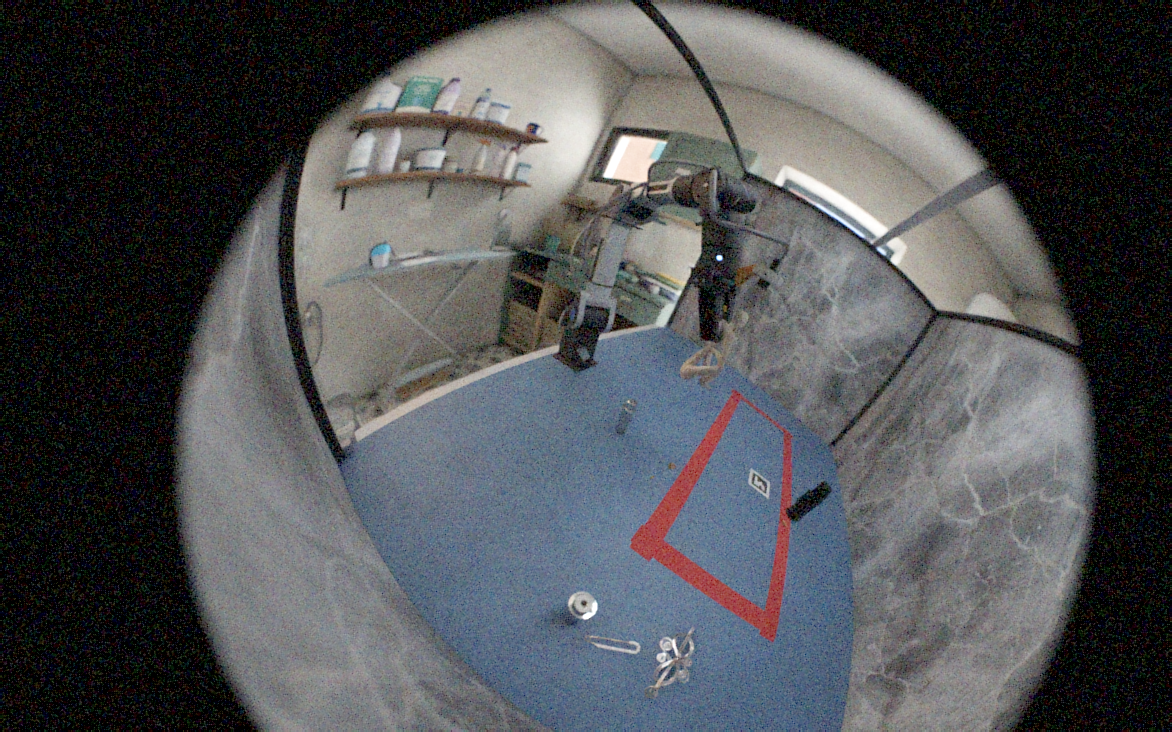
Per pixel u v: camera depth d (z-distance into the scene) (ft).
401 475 0.939
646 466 1.604
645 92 2.027
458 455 1.146
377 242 1.993
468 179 2.276
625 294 4.268
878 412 2.551
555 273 4.618
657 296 4.260
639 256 5.162
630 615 0.992
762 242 2.523
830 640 1.196
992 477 0.622
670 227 4.449
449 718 0.206
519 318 5.892
